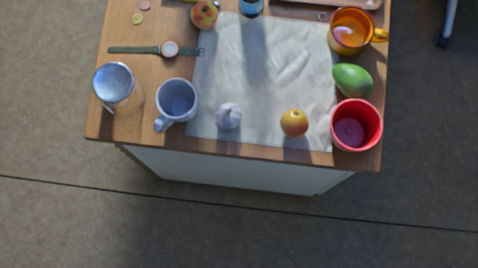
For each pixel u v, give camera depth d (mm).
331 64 1297
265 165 1499
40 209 2163
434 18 2284
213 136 1270
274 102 1282
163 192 2171
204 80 1293
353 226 2142
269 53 1302
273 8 1322
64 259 2129
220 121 1237
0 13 2308
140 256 2130
